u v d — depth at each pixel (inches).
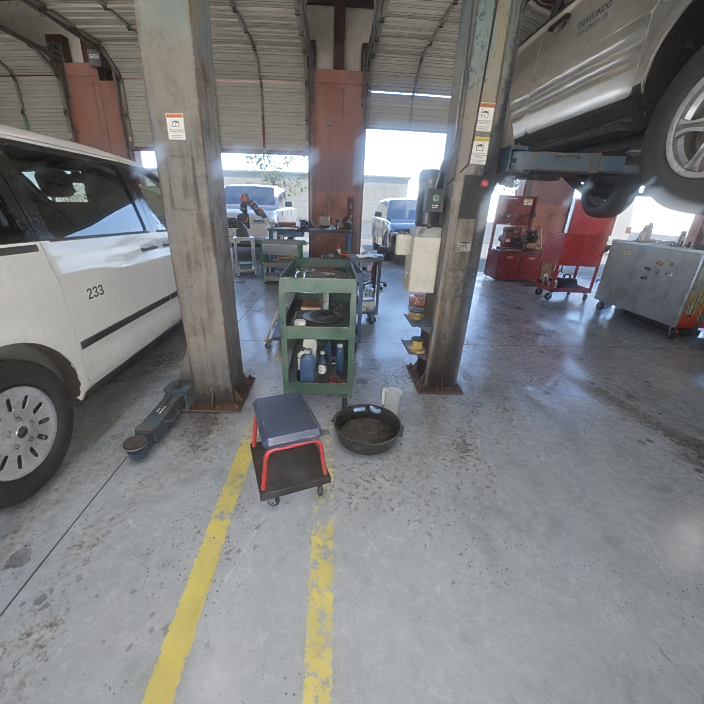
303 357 83.87
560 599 46.95
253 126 255.48
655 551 54.07
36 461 60.15
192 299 78.97
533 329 163.42
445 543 55.16
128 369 108.46
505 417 90.79
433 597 47.05
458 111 75.61
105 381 80.15
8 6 221.00
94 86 239.87
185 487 64.07
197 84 61.61
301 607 45.24
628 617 44.57
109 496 61.03
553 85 84.44
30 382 58.79
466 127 75.64
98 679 36.47
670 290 156.14
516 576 50.12
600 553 53.78
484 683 37.87
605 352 138.55
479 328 161.44
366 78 241.10
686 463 74.85
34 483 59.12
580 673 38.69
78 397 72.52
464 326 96.65
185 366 89.30
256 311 173.61
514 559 52.72
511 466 72.92
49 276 61.92
